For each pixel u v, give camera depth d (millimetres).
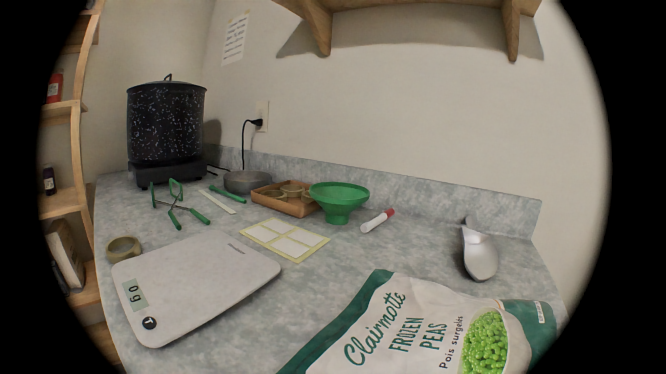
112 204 373
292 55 655
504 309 119
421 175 496
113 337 84
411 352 109
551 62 247
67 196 357
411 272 288
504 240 349
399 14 452
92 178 556
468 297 162
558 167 284
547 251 302
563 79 234
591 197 207
